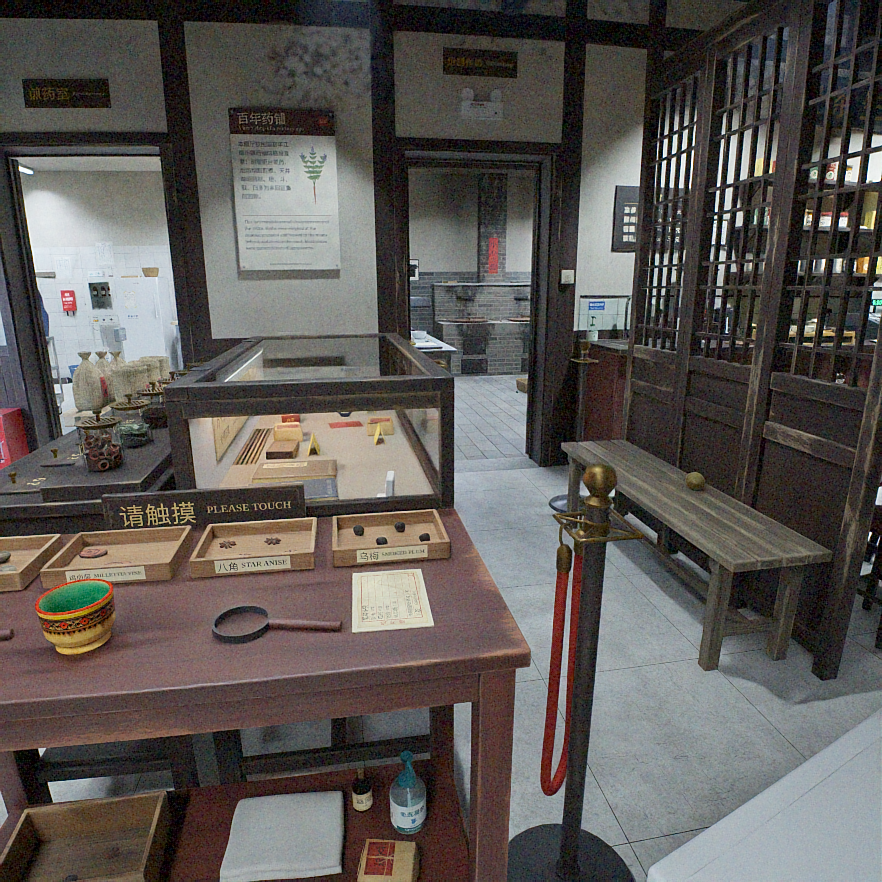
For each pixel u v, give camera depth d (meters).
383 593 0.863
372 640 0.751
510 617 0.801
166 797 1.090
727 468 2.281
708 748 1.560
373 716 1.704
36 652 0.721
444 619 0.798
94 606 0.711
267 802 1.126
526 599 2.347
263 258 3.395
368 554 0.954
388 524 1.100
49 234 7.697
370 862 0.992
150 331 7.696
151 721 0.689
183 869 1.018
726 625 1.866
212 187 3.274
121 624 0.786
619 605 2.292
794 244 1.881
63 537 1.066
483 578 0.910
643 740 1.596
